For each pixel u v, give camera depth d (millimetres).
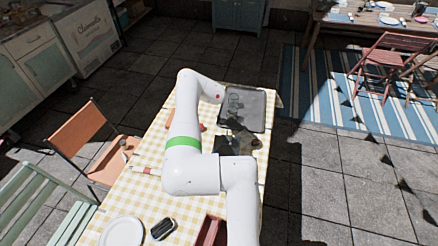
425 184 1915
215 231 832
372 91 2781
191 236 956
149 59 3304
